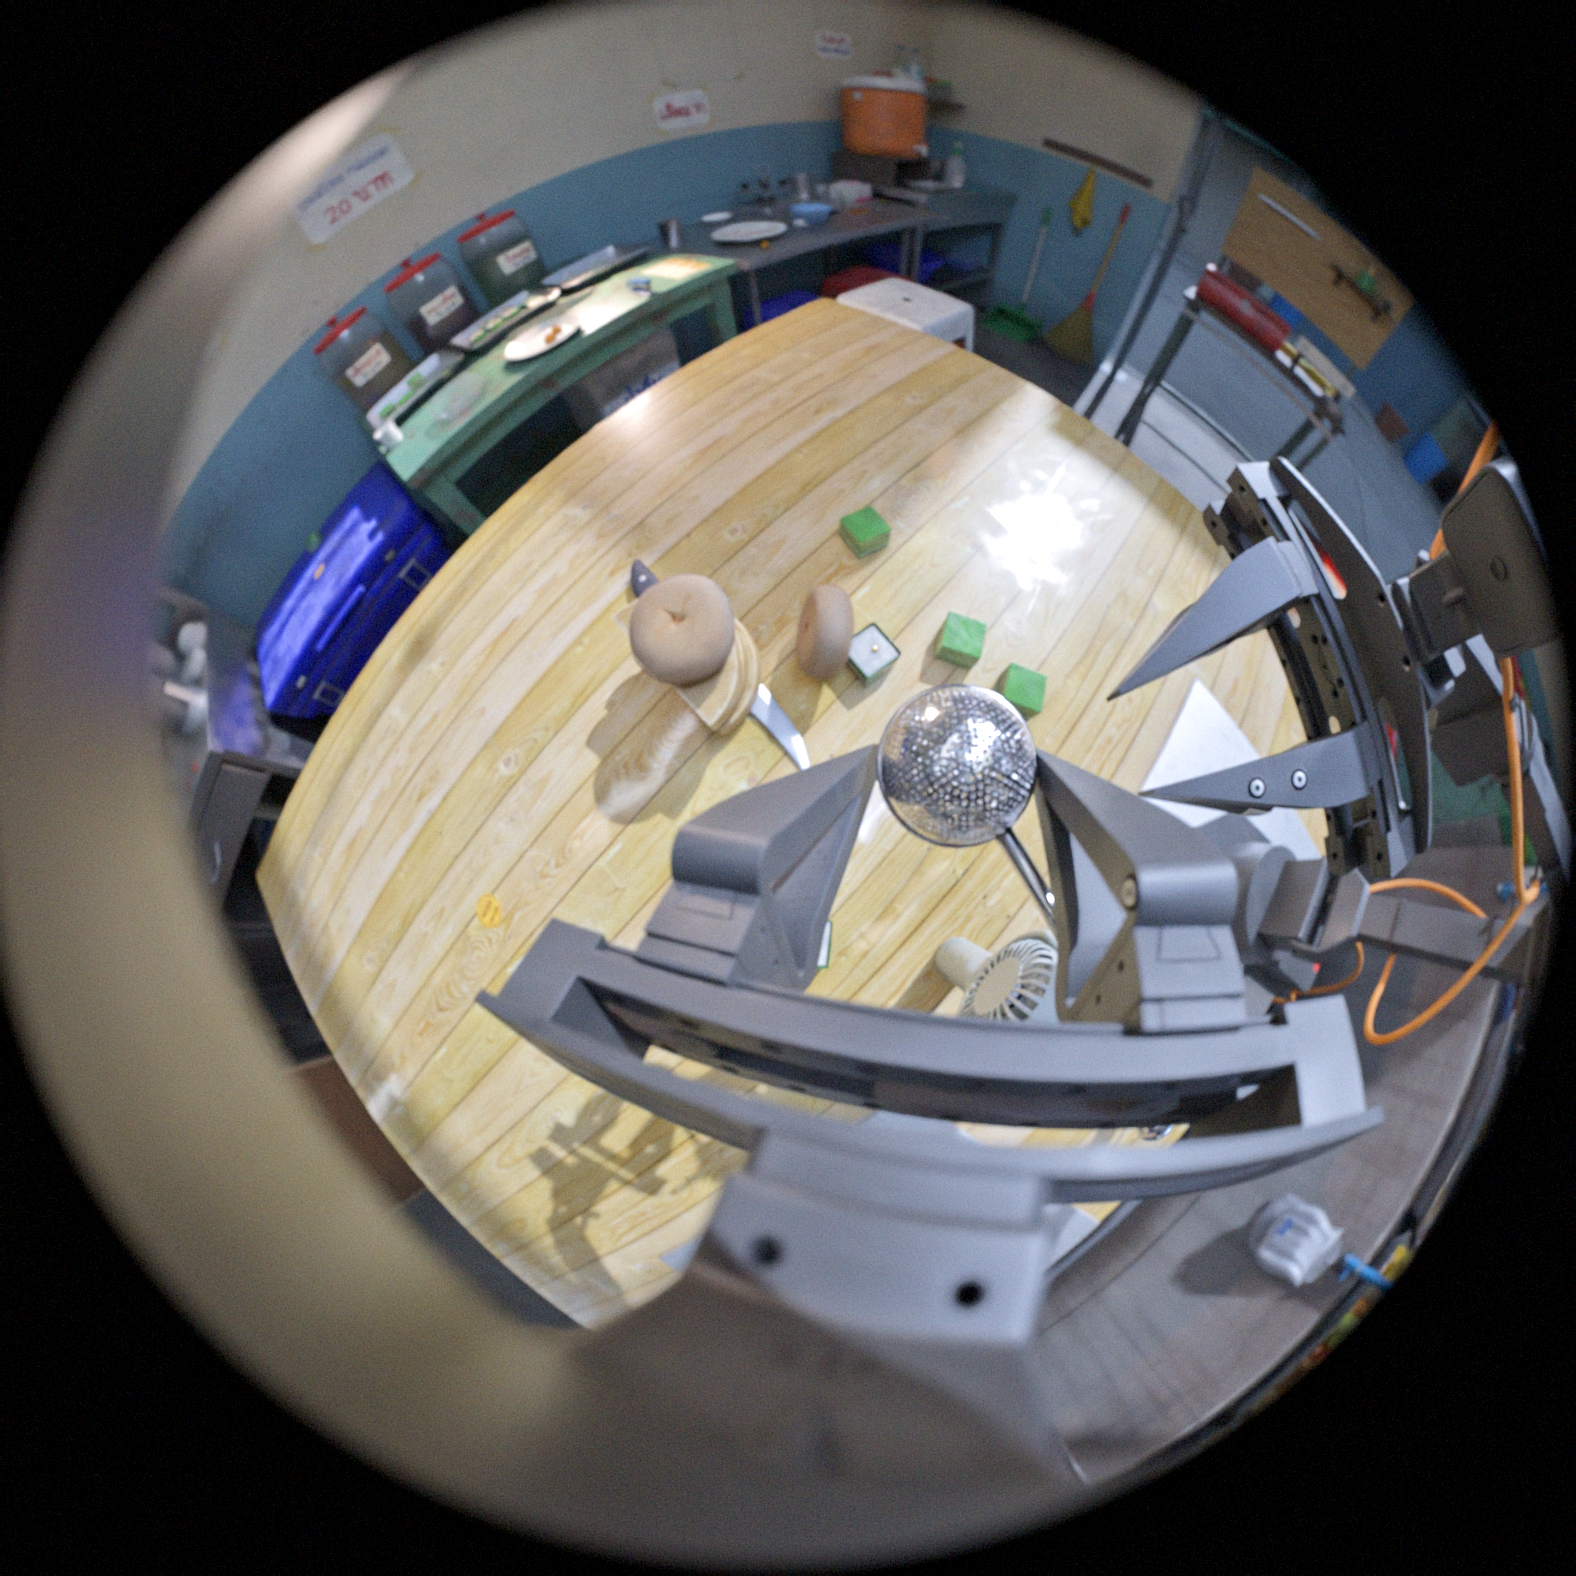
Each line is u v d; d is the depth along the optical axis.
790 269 1.232
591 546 0.516
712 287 0.656
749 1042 0.064
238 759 0.535
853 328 0.571
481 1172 0.383
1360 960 0.181
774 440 0.522
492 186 0.370
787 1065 0.077
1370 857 0.064
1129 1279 0.516
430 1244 0.967
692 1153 0.377
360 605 0.729
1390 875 0.054
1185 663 0.106
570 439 1.183
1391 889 0.550
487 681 0.496
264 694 0.649
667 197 0.691
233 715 0.553
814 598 0.391
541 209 0.528
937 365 0.536
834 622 0.375
